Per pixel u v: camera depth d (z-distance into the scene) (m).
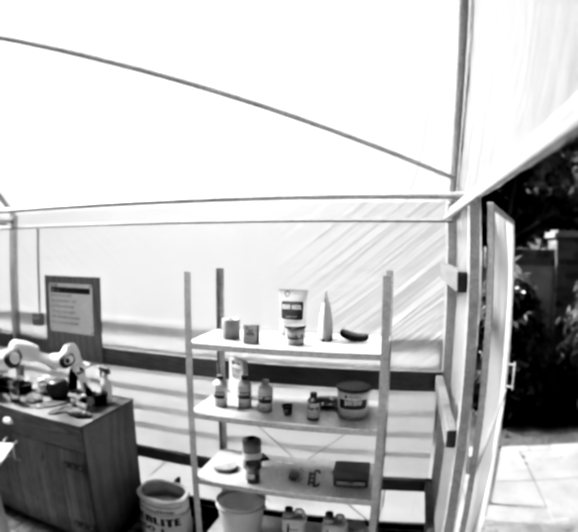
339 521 2.184
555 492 2.775
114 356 2.852
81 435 2.233
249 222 2.587
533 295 4.250
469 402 1.561
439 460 2.371
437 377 2.311
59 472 2.286
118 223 2.805
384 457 2.341
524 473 3.157
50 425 2.280
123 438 2.618
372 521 1.980
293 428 2.068
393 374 2.414
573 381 4.474
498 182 0.910
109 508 2.398
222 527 2.322
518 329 4.164
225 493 2.445
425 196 1.970
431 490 2.262
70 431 2.242
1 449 2.019
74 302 2.903
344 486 2.141
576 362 4.061
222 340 2.243
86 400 2.480
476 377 4.258
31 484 2.361
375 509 1.975
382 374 1.956
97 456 2.347
